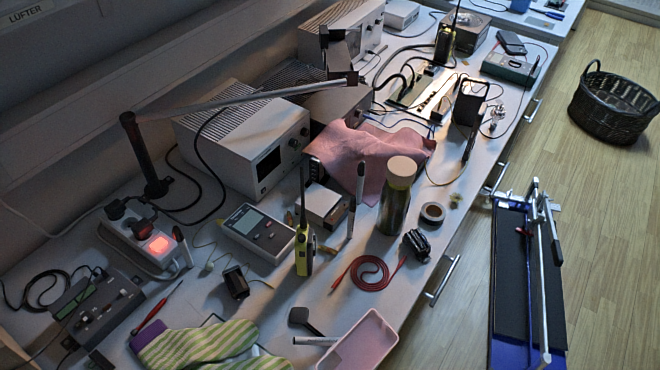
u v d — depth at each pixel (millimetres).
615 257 1868
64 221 958
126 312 803
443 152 1162
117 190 1038
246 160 924
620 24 3508
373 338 784
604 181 2199
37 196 874
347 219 994
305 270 866
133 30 902
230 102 923
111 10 836
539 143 2396
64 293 772
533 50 1568
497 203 2007
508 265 1751
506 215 1937
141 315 817
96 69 842
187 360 733
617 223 2004
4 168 731
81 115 818
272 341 790
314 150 1025
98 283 822
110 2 830
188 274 883
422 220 995
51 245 921
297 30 1302
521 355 1517
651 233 1966
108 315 777
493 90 1376
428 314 1666
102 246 924
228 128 991
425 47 1556
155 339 776
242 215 953
